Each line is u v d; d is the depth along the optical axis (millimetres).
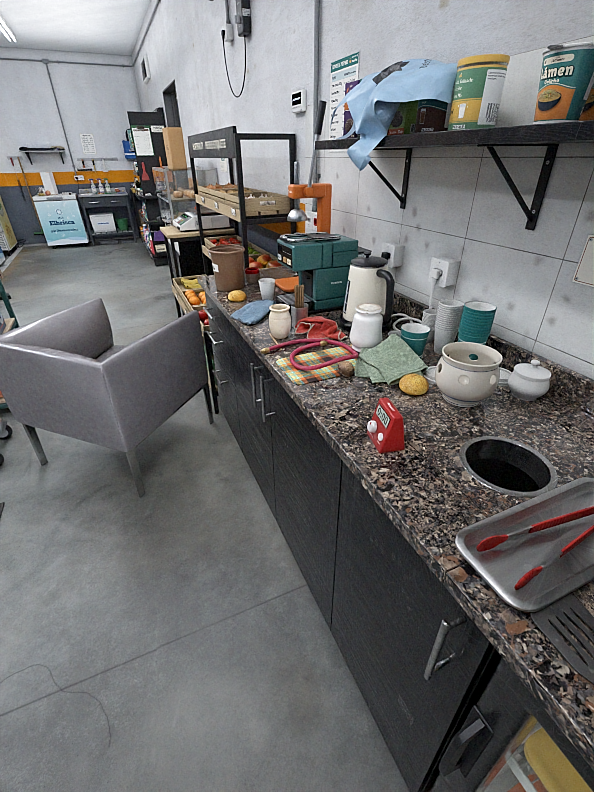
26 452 2192
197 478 1998
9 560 1604
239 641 1326
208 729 1123
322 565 1174
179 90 3967
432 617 666
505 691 532
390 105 936
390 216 1402
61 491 1932
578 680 441
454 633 617
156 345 1771
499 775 864
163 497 1890
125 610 1421
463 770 674
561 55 620
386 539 758
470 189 1071
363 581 910
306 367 1052
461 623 578
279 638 1332
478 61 792
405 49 1172
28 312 4184
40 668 1263
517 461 806
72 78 6476
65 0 4255
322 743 1093
